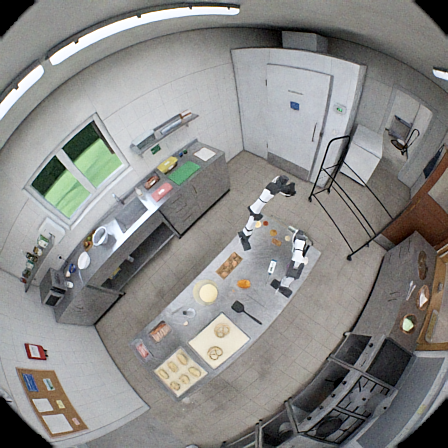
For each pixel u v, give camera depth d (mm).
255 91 2227
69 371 745
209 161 2214
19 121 464
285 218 2569
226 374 1493
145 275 2416
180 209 2213
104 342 1796
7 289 619
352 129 2857
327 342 1478
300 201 2688
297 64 1407
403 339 609
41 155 918
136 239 1950
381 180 2609
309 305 1820
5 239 720
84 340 1468
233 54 1824
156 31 798
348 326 1507
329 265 2040
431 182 765
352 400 455
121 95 1307
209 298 1266
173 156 2382
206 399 1281
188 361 1004
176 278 2329
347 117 1503
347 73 1053
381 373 520
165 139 2133
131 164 1951
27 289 946
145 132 1749
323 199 2630
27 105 392
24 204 915
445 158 476
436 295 596
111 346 1763
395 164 2780
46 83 394
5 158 508
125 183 2029
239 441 673
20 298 792
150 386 1397
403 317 716
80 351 1211
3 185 580
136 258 2337
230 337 1090
